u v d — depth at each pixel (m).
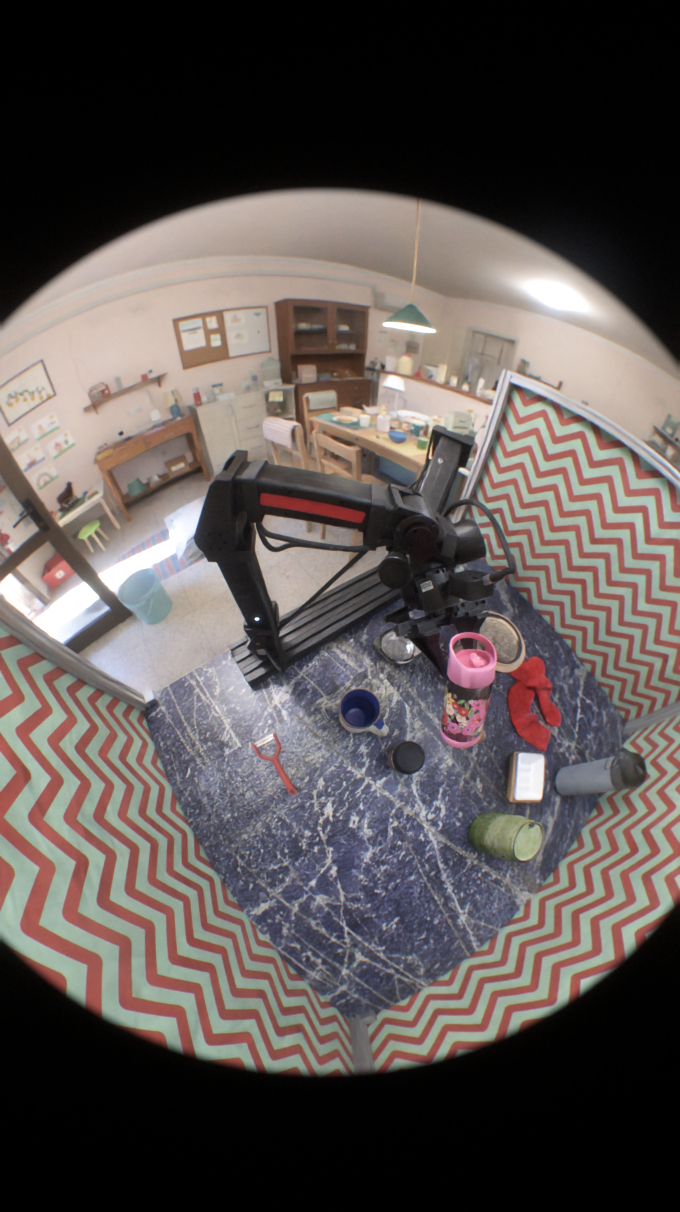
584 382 1.454
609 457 0.313
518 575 0.759
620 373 0.925
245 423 2.333
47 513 0.804
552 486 0.499
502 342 1.970
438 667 0.370
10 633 0.231
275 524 2.097
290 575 1.793
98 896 0.143
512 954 0.195
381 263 1.072
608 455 0.313
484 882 0.369
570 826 0.397
